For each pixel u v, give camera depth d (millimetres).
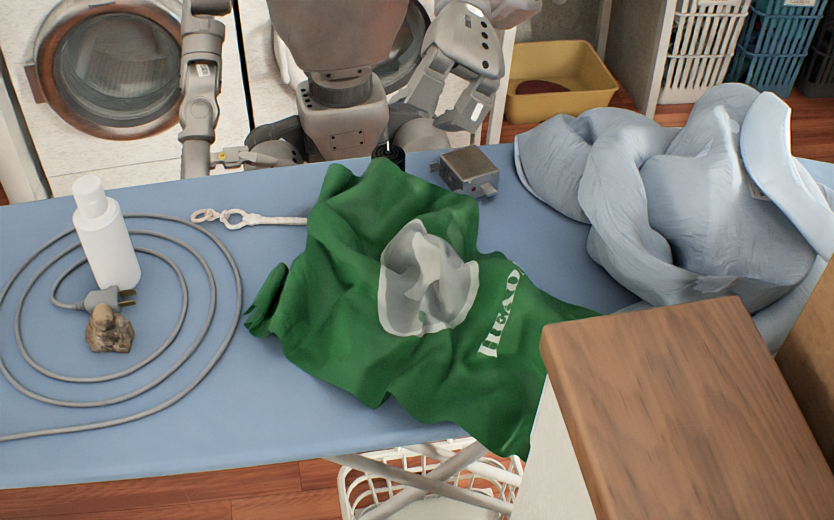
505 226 769
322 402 625
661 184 634
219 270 725
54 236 756
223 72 1866
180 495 1490
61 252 733
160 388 631
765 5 2267
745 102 699
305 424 611
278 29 978
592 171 636
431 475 1049
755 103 688
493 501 1079
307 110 1096
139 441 594
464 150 806
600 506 336
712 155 636
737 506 325
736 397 367
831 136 2375
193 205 788
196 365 648
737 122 691
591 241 725
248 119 1995
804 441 347
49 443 588
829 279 362
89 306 673
